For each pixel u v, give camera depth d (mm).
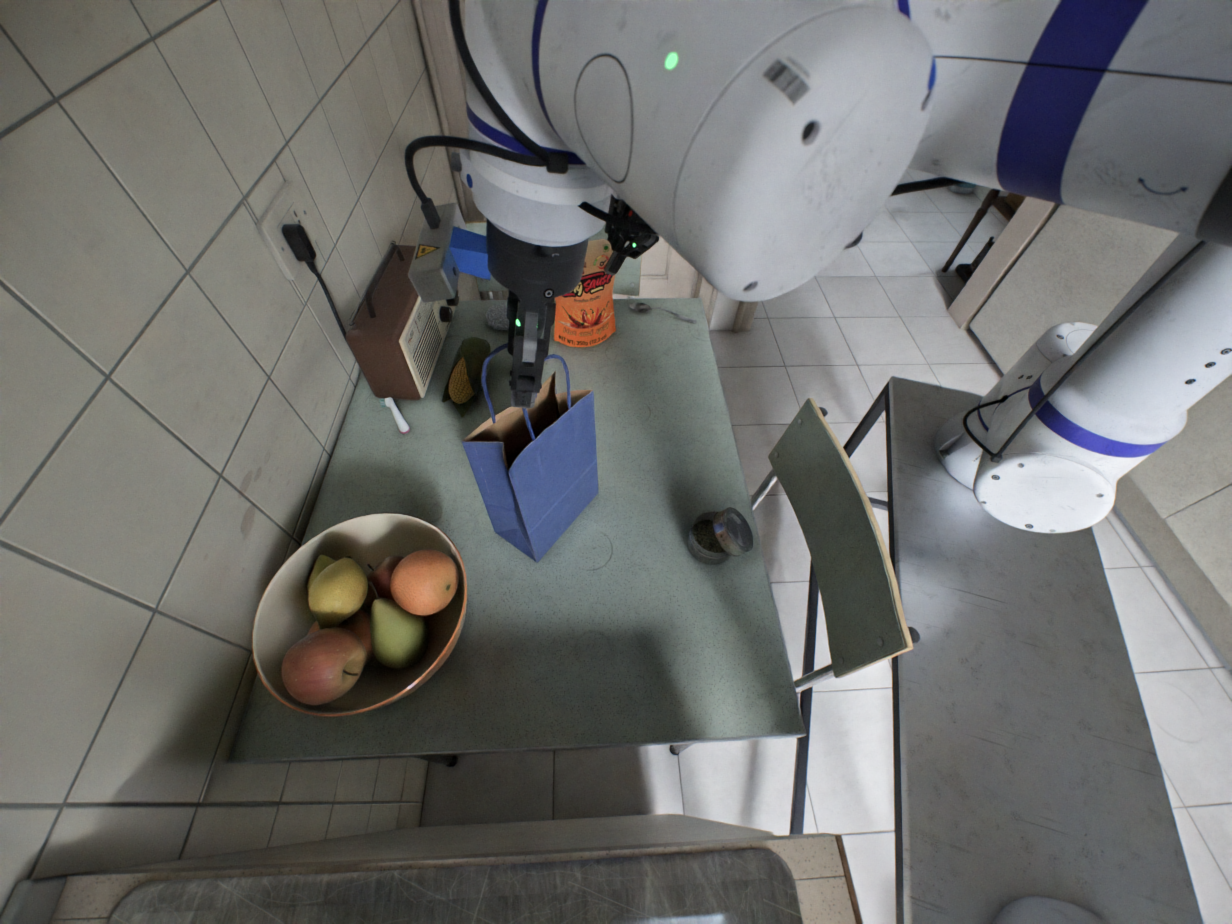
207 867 375
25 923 320
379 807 894
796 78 137
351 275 846
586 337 886
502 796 1126
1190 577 1399
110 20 414
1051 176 200
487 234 346
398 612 530
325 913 341
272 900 344
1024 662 749
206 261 520
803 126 141
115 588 410
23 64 347
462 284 1607
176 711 466
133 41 436
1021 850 615
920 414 1040
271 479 619
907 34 140
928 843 618
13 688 333
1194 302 481
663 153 170
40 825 346
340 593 511
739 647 602
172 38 479
